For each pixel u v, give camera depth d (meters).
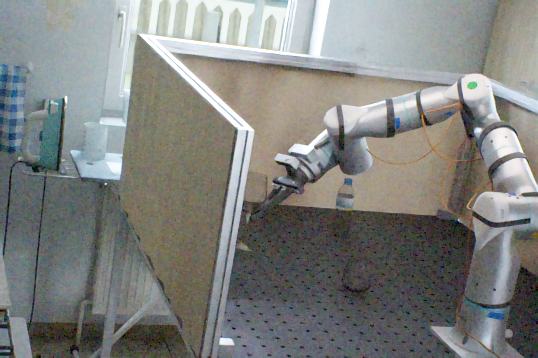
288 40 4.467
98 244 4.280
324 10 4.352
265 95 3.708
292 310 2.845
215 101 2.607
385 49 4.447
